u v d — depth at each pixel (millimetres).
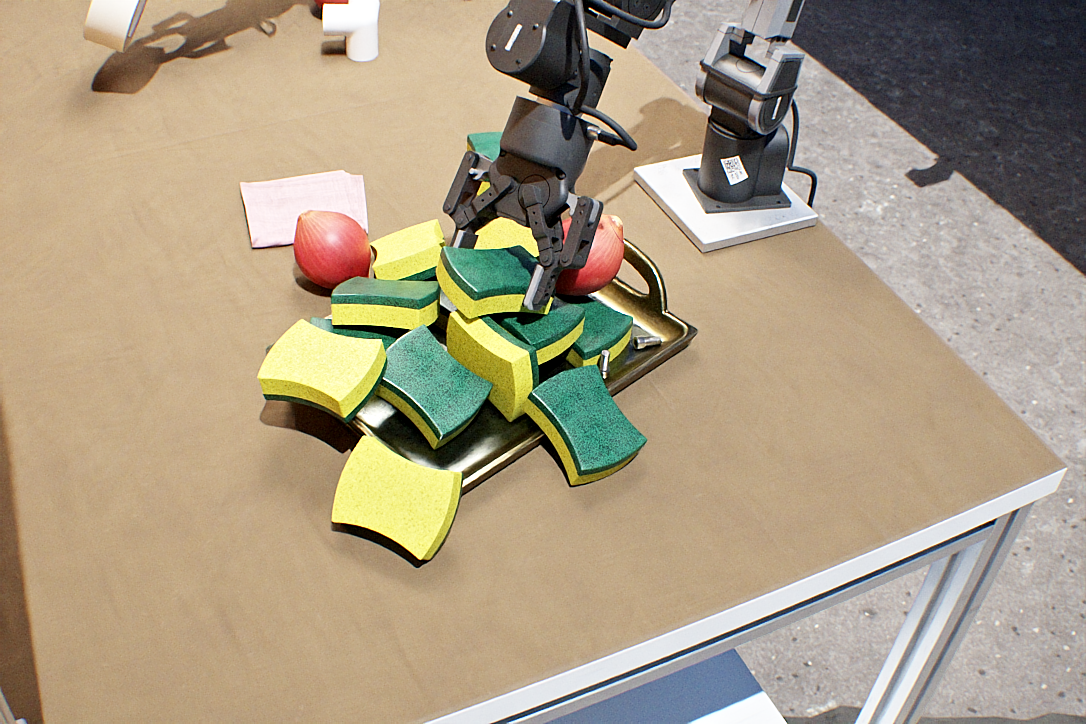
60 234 1195
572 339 1061
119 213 1227
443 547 931
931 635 1194
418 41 1539
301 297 1142
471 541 937
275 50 1503
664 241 1244
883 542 960
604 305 1152
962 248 2751
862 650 1898
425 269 1103
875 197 2883
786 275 1216
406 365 998
